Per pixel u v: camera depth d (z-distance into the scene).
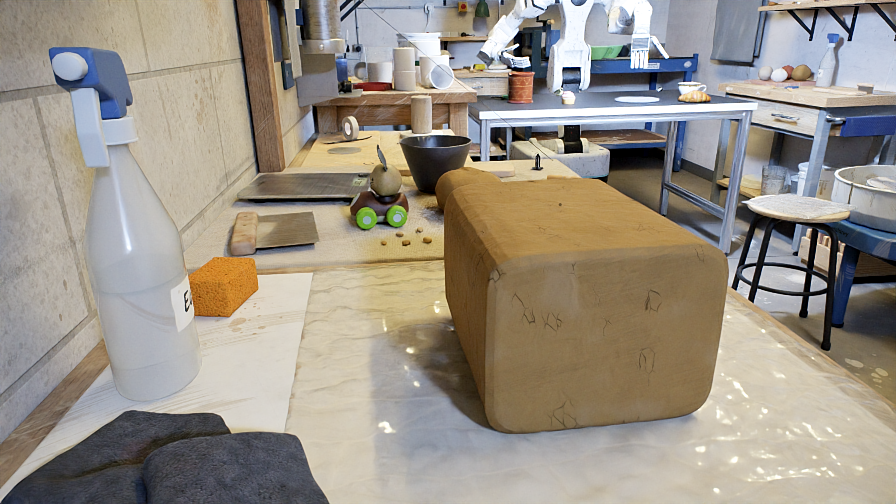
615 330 0.392
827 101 2.640
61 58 0.356
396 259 0.750
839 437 0.407
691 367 0.412
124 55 0.655
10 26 0.465
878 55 2.883
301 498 0.334
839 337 2.159
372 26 4.755
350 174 1.128
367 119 2.219
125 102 0.433
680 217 3.568
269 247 0.794
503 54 3.248
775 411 0.433
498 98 3.065
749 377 0.476
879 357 2.027
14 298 0.451
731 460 0.388
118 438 0.402
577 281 0.376
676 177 4.548
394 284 0.667
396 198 0.887
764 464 0.384
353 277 0.689
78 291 0.537
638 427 0.418
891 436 0.409
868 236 1.997
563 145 3.518
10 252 0.449
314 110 2.220
